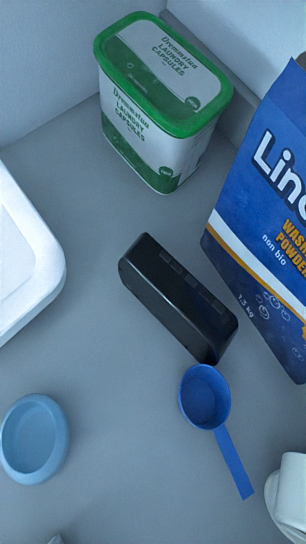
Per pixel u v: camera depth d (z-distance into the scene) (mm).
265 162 293
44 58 456
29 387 379
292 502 279
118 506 337
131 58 416
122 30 437
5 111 471
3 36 402
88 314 413
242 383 385
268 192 303
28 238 355
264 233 329
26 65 446
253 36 432
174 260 371
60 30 444
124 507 337
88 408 371
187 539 328
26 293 330
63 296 421
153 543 326
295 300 327
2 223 363
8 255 349
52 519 332
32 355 392
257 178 309
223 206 371
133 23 443
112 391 379
